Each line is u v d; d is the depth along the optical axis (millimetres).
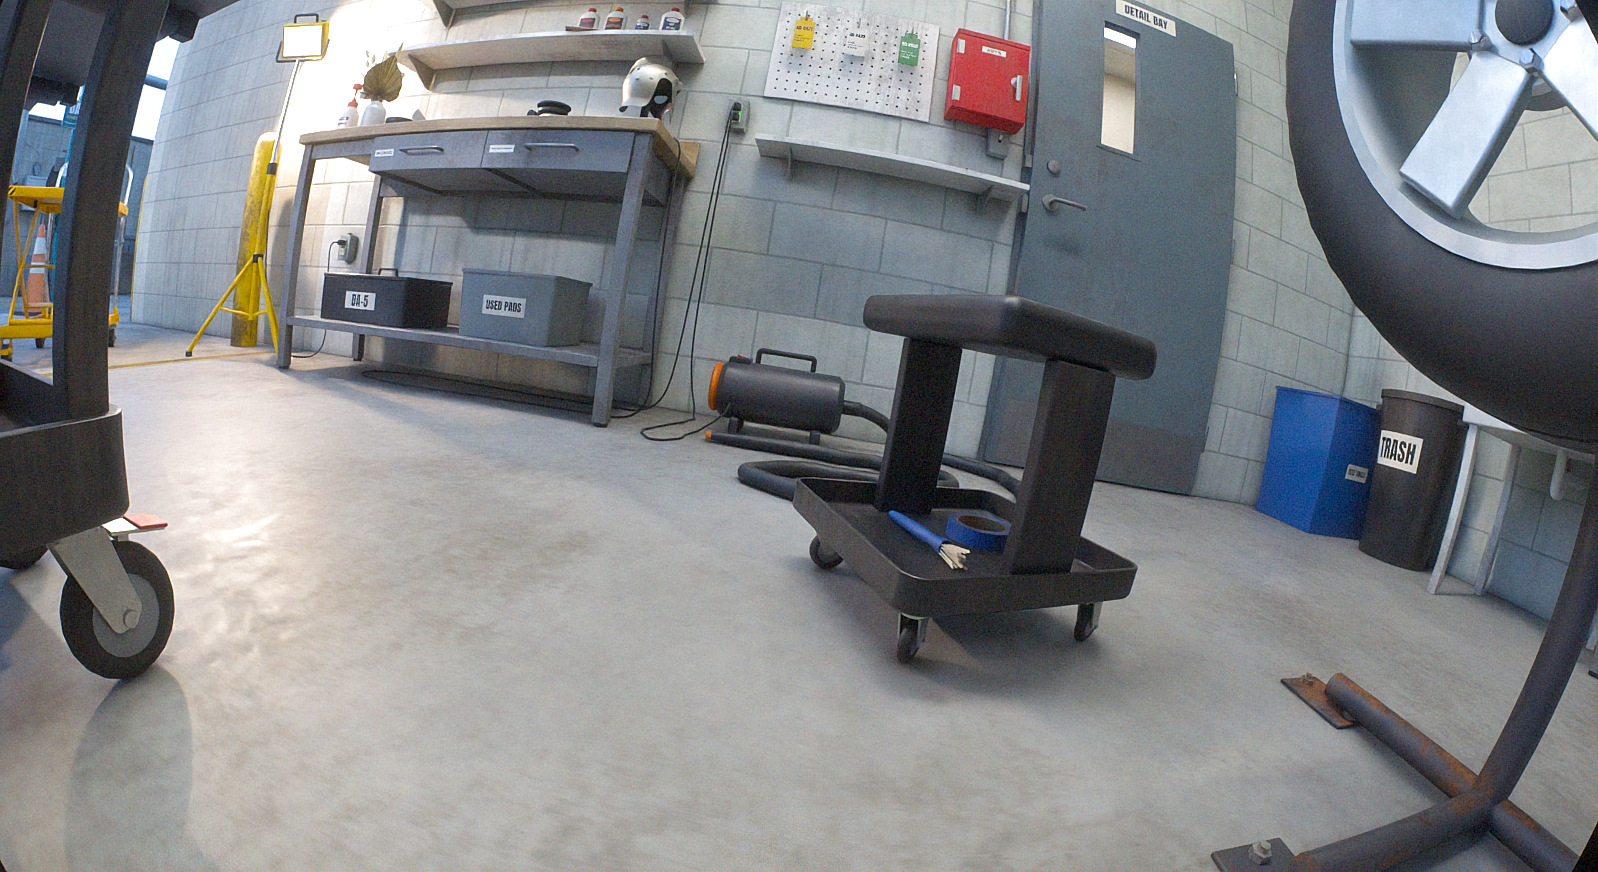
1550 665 214
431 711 403
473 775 350
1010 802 414
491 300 1702
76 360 199
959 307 629
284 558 548
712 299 2122
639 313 2141
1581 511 712
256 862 196
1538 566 861
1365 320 1892
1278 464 1942
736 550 922
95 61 156
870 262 2078
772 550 948
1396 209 312
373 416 1303
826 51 1940
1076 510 631
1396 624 817
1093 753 482
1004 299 561
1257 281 1996
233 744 271
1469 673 561
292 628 433
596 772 393
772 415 1880
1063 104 1885
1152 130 1875
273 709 325
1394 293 318
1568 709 357
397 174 1670
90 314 205
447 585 617
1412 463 1297
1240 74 1839
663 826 352
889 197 2037
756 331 2135
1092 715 552
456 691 439
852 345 2128
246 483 709
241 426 967
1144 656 699
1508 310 199
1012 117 1814
